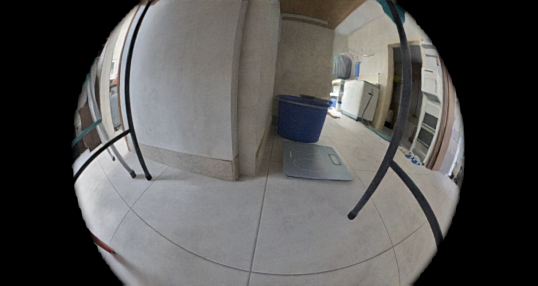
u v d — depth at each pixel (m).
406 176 0.106
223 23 0.157
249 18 0.174
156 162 0.386
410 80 0.075
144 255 0.089
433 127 0.384
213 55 0.201
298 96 0.807
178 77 0.226
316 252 0.187
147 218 0.177
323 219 0.266
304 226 0.250
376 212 0.258
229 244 0.197
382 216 0.238
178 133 0.310
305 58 0.661
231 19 0.151
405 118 0.112
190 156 0.339
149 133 0.325
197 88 0.242
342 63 2.328
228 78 0.228
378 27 0.717
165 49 0.176
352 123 1.585
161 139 0.330
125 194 0.194
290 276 0.142
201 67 0.215
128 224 0.124
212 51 0.195
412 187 0.086
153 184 0.284
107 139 0.143
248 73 0.254
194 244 0.175
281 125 0.694
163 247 0.137
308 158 0.484
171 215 0.218
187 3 0.091
